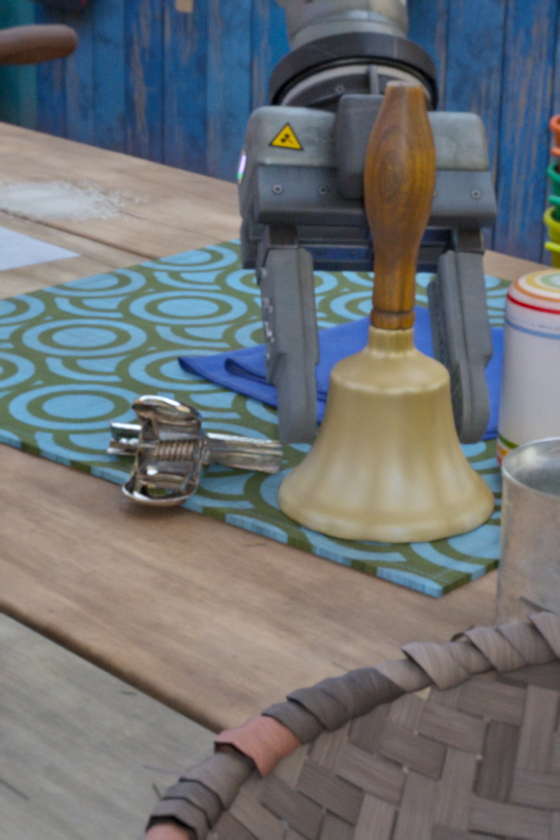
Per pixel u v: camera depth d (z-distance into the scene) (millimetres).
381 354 714
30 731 575
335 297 1012
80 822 527
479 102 4053
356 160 736
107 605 658
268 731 482
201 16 4648
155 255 1100
